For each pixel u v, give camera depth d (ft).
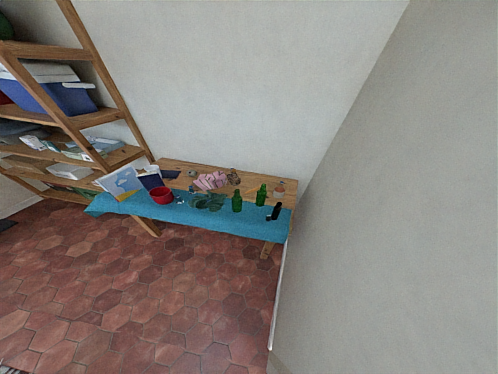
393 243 1.084
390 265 1.054
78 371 2.915
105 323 3.449
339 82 2.649
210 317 3.688
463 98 0.913
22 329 3.269
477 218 0.692
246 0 2.142
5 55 2.072
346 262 1.559
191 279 4.275
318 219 2.782
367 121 2.049
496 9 0.882
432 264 0.811
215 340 3.395
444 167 0.900
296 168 4.248
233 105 3.258
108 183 2.870
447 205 0.825
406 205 1.073
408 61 1.558
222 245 5.130
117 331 3.370
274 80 2.792
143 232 5.244
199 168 4.444
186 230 5.447
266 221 3.166
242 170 4.677
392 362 0.857
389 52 2.029
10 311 3.463
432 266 0.808
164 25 2.490
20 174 4.812
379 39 2.198
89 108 3.326
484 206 0.682
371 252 1.264
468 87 0.904
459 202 0.777
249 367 3.139
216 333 3.483
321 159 3.886
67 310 3.560
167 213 3.161
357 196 1.731
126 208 3.248
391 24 2.077
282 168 4.337
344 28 2.177
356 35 2.207
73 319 3.454
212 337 3.428
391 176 1.302
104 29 2.666
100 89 3.511
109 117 3.437
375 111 1.917
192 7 2.283
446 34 1.184
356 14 2.066
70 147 3.863
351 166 2.112
